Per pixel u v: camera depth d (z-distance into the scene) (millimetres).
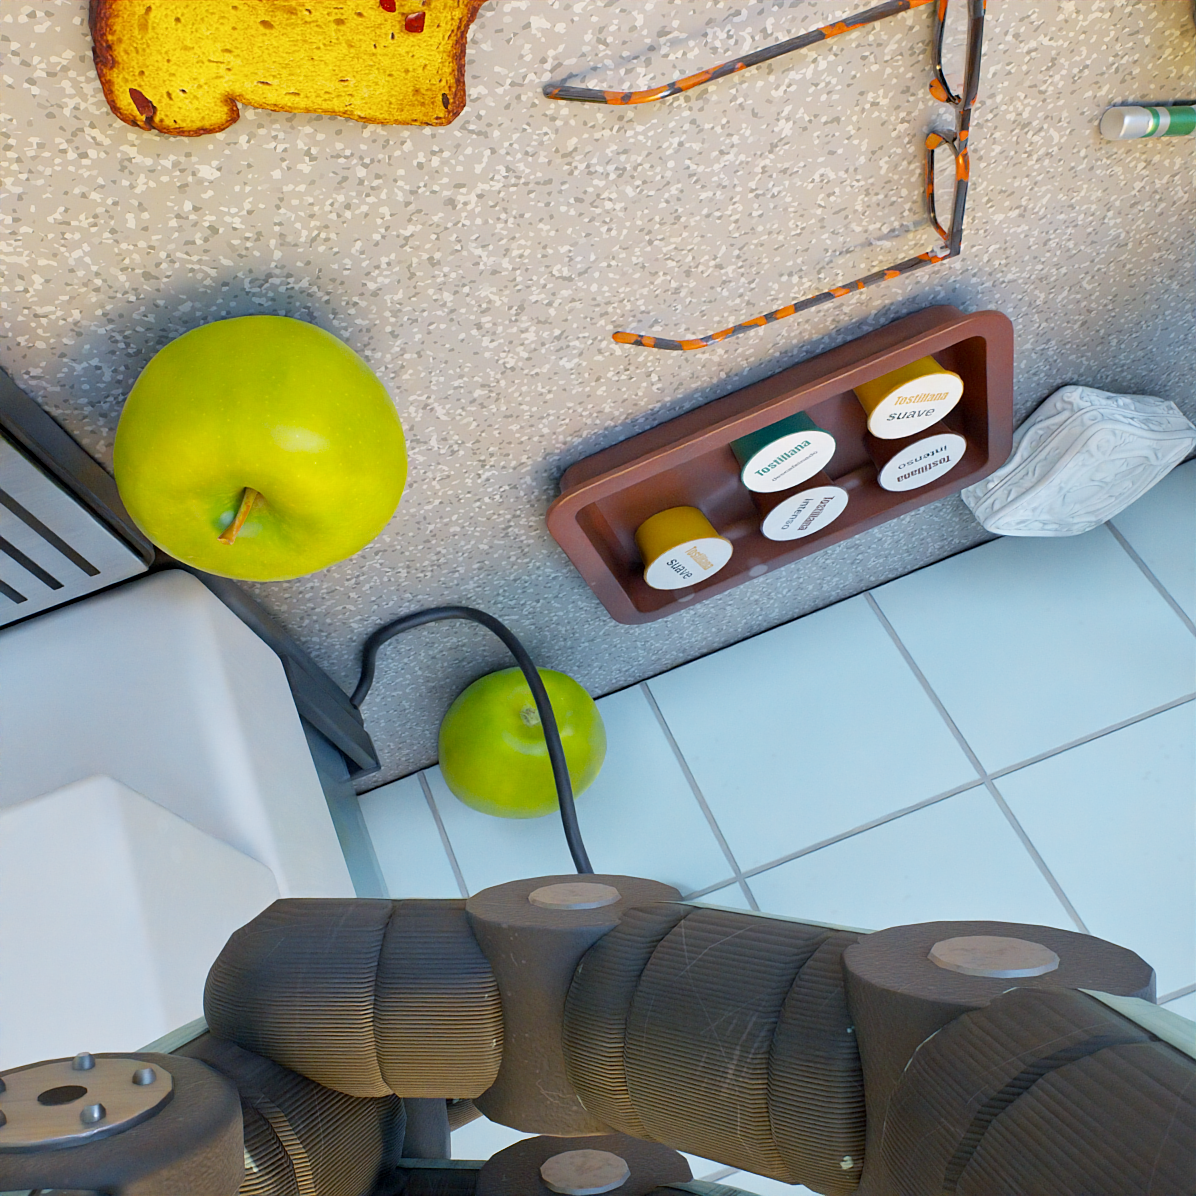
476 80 388
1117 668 741
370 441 399
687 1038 104
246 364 389
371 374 420
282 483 386
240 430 379
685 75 412
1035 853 700
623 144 428
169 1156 96
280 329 406
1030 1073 80
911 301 558
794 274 516
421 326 470
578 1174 126
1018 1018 86
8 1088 105
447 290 459
